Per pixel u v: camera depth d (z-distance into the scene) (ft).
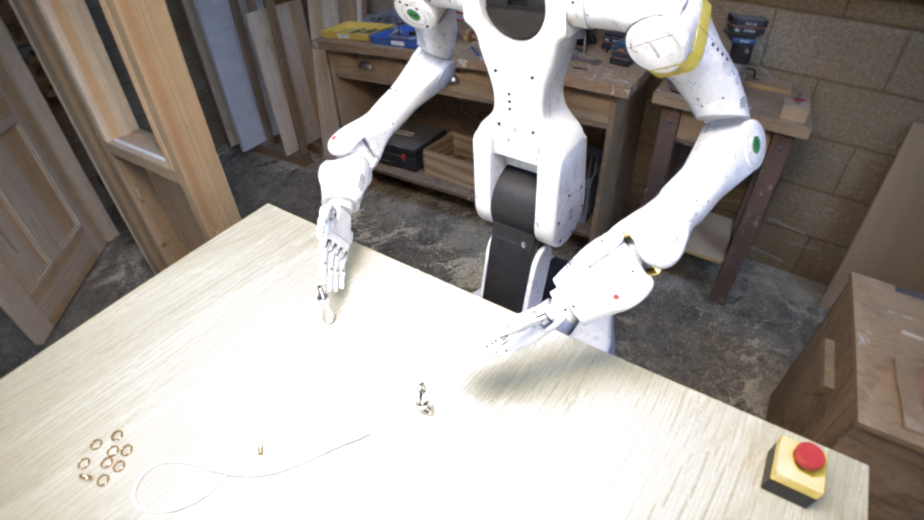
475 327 2.901
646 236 2.014
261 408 2.486
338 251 3.060
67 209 7.021
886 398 2.856
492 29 2.478
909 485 2.817
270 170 9.816
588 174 7.236
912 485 2.803
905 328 3.315
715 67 2.133
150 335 2.916
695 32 1.993
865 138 5.219
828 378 3.456
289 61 8.957
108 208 9.030
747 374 5.414
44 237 6.390
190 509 2.046
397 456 2.263
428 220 8.121
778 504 1.956
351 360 2.733
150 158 4.261
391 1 7.916
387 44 6.274
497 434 2.340
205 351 2.805
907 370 2.981
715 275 6.806
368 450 2.291
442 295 3.125
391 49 6.156
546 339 2.805
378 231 7.935
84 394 2.554
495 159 3.138
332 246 3.002
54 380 2.633
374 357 2.747
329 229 2.975
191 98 3.760
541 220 3.112
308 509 2.058
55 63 4.401
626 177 7.003
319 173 3.204
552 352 2.728
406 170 8.029
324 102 9.251
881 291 3.645
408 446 2.304
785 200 6.237
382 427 2.391
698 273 6.855
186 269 3.431
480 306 3.036
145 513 2.024
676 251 2.053
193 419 2.430
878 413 2.776
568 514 2.008
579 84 5.052
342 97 7.576
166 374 2.669
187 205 5.060
